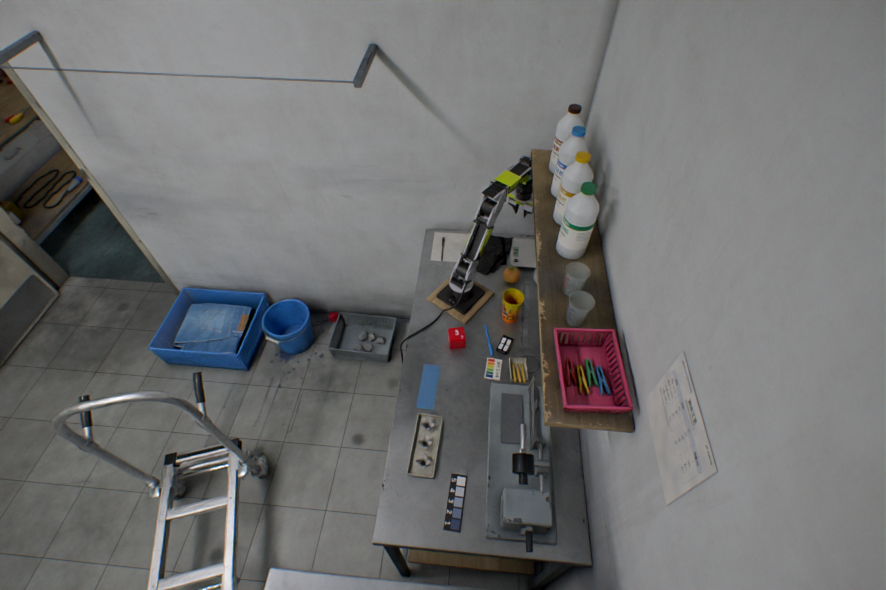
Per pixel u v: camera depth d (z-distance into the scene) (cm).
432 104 168.2
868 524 41.8
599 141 147.7
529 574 179.8
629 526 99.6
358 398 246.3
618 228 121.7
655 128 100.3
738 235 65.7
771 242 58.3
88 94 177.7
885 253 42.0
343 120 176.7
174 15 151.6
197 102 176.2
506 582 192.6
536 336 170.9
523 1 139.3
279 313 263.1
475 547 126.4
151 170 205.0
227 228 230.5
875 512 41.2
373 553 199.5
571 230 123.7
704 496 70.0
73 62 167.9
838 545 44.9
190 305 276.3
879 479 41.0
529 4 139.8
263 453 219.5
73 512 210.1
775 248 57.4
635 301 105.3
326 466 223.3
